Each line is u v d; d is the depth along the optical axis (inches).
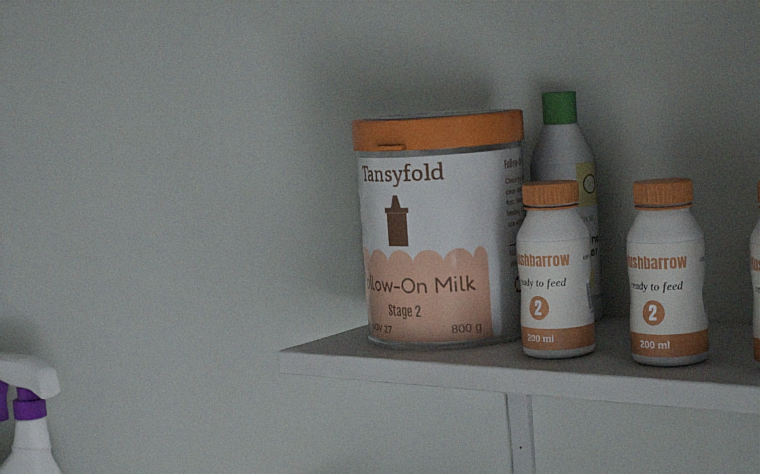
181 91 55.36
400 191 41.94
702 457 44.78
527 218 39.90
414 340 42.39
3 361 57.65
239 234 54.63
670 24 43.46
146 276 57.82
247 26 53.03
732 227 43.19
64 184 59.87
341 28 50.57
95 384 60.43
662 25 43.61
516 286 42.88
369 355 42.08
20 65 60.45
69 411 61.61
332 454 53.44
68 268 60.42
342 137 51.19
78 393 61.12
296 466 54.55
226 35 53.67
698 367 37.51
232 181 54.48
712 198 43.43
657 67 43.89
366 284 43.93
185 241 56.31
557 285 39.38
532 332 39.82
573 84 45.62
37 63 59.83
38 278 61.60
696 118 43.38
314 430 53.79
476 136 41.55
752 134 42.44
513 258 42.72
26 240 61.72
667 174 44.17
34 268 61.67
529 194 39.63
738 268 43.26
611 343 41.41
